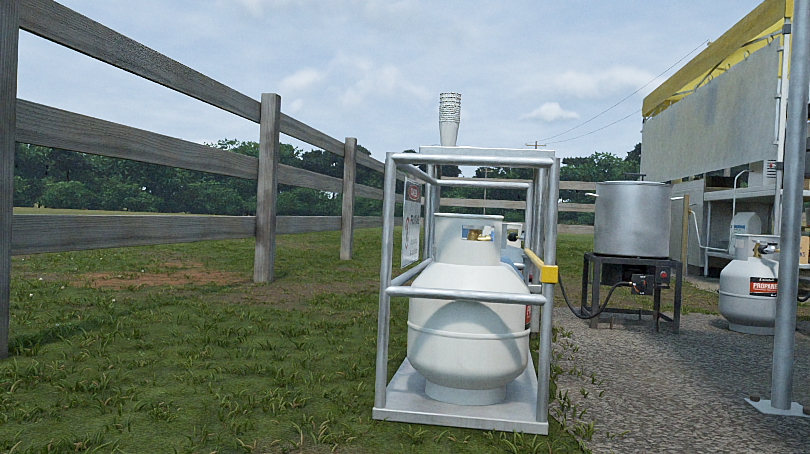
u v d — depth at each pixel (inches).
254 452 50.56
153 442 51.69
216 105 138.83
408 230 77.31
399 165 63.32
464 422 58.60
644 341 105.99
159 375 71.84
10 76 74.94
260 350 86.74
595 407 66.78
